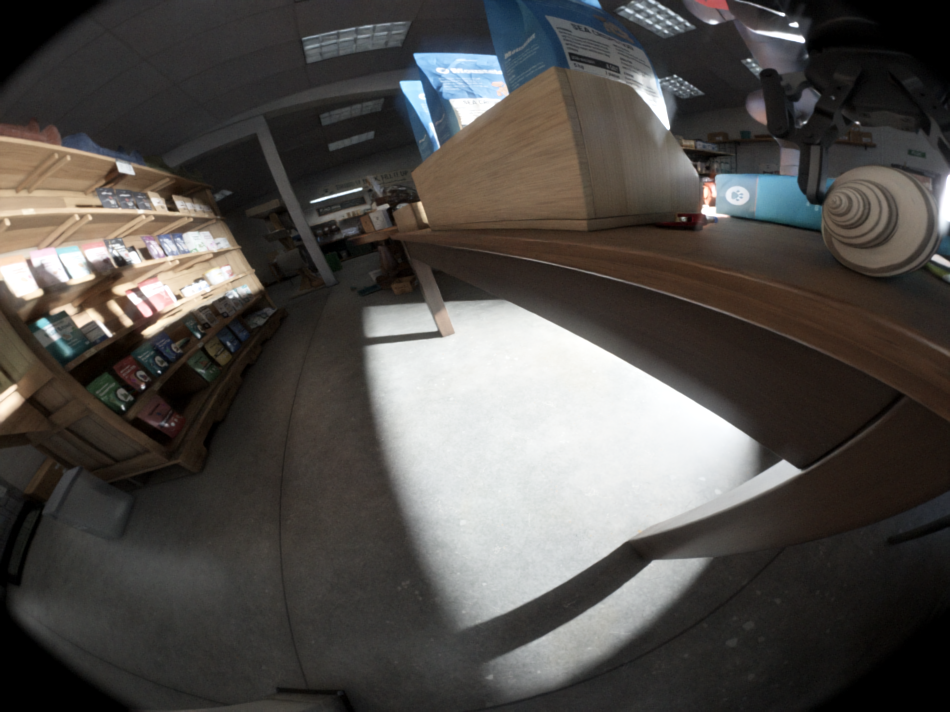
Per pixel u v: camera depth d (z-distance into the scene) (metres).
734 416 0.149
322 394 1.166
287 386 1.293
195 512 0.563
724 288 0.095
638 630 0.209
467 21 1.046
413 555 0.468
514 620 0.291
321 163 5.137
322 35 0.854
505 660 0.200
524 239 0.232
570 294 0.284
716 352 0.150
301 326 2.215
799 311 0.066
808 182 0.058
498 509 0.565
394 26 1.002
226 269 1.846
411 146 6.195
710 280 0.100
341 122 3.197
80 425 0.430
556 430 0.767
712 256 0.106
